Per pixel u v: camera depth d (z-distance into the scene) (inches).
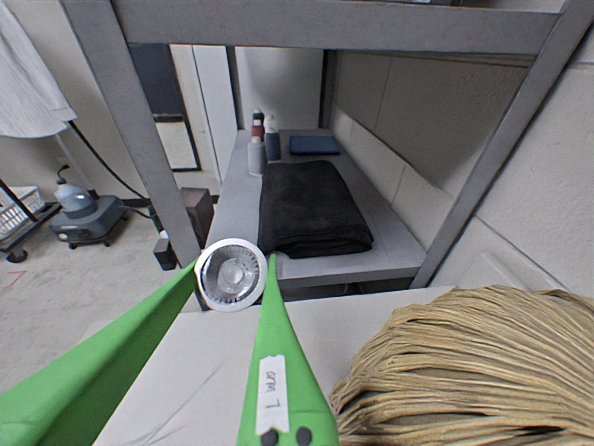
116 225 74.03
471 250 14.68
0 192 72.61
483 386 3.79
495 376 3.94
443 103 16.25
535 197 10.93
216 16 7.01
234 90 38.84
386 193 25.10
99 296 53.35
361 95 30.06
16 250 59.11
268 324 3.77
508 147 11.25
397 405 4.18
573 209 9.57
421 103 18.55
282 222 16.69
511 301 5.34
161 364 11.02
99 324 12.50
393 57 22.13
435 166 17.42
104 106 61.69
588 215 9.12
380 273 16.84
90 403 2.84
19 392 2.63
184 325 12.57
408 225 21.37
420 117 18.78
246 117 45.43
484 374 4.04
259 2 6.94
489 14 7.86
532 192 11.04
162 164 9.59
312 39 7.67
